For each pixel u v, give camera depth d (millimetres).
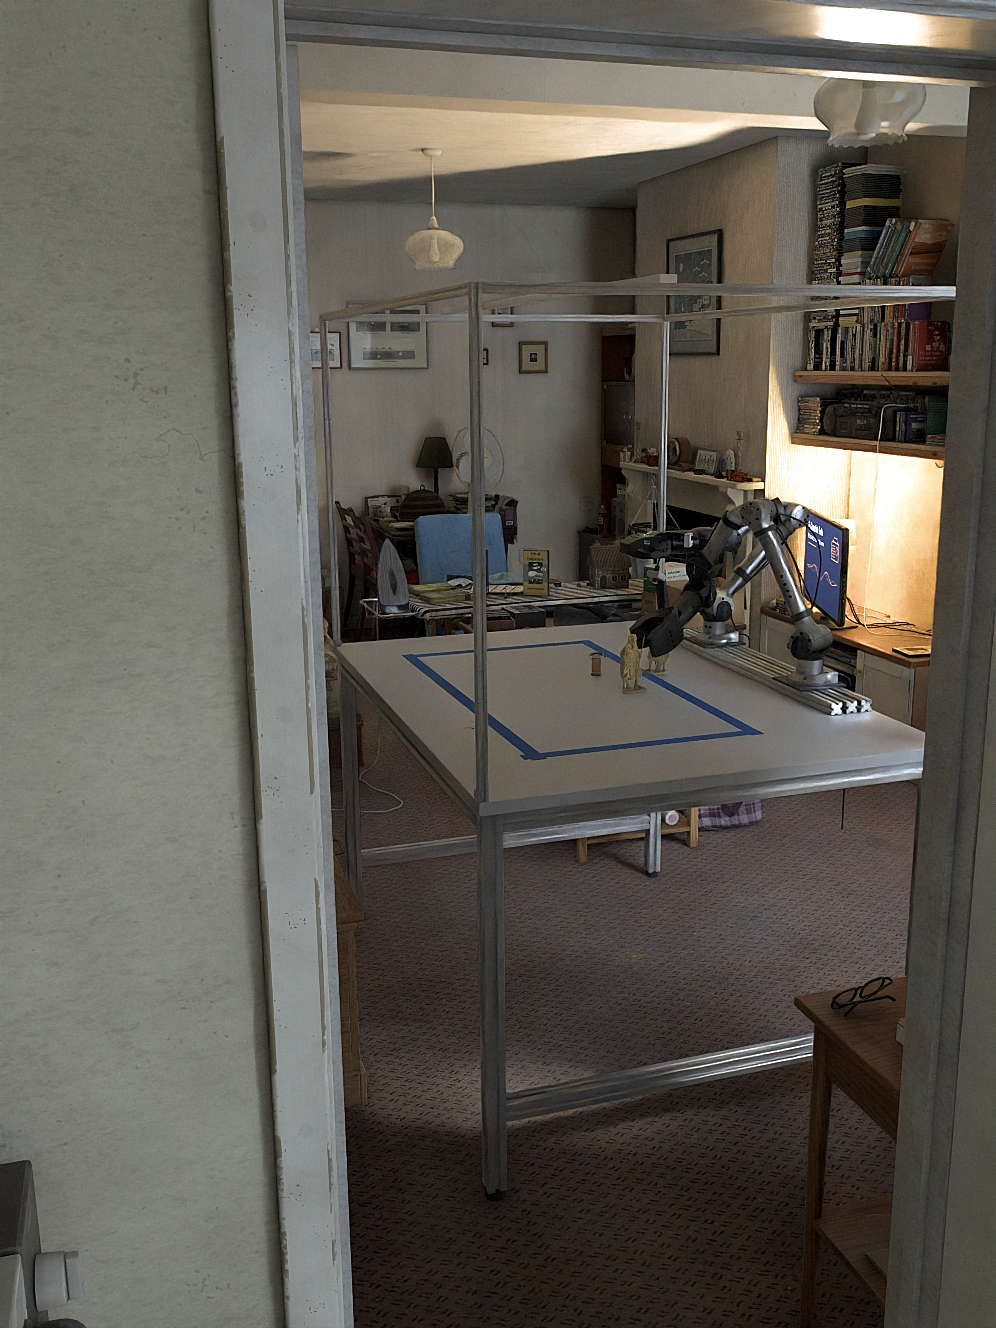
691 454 6765
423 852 3992
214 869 1097
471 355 2224
